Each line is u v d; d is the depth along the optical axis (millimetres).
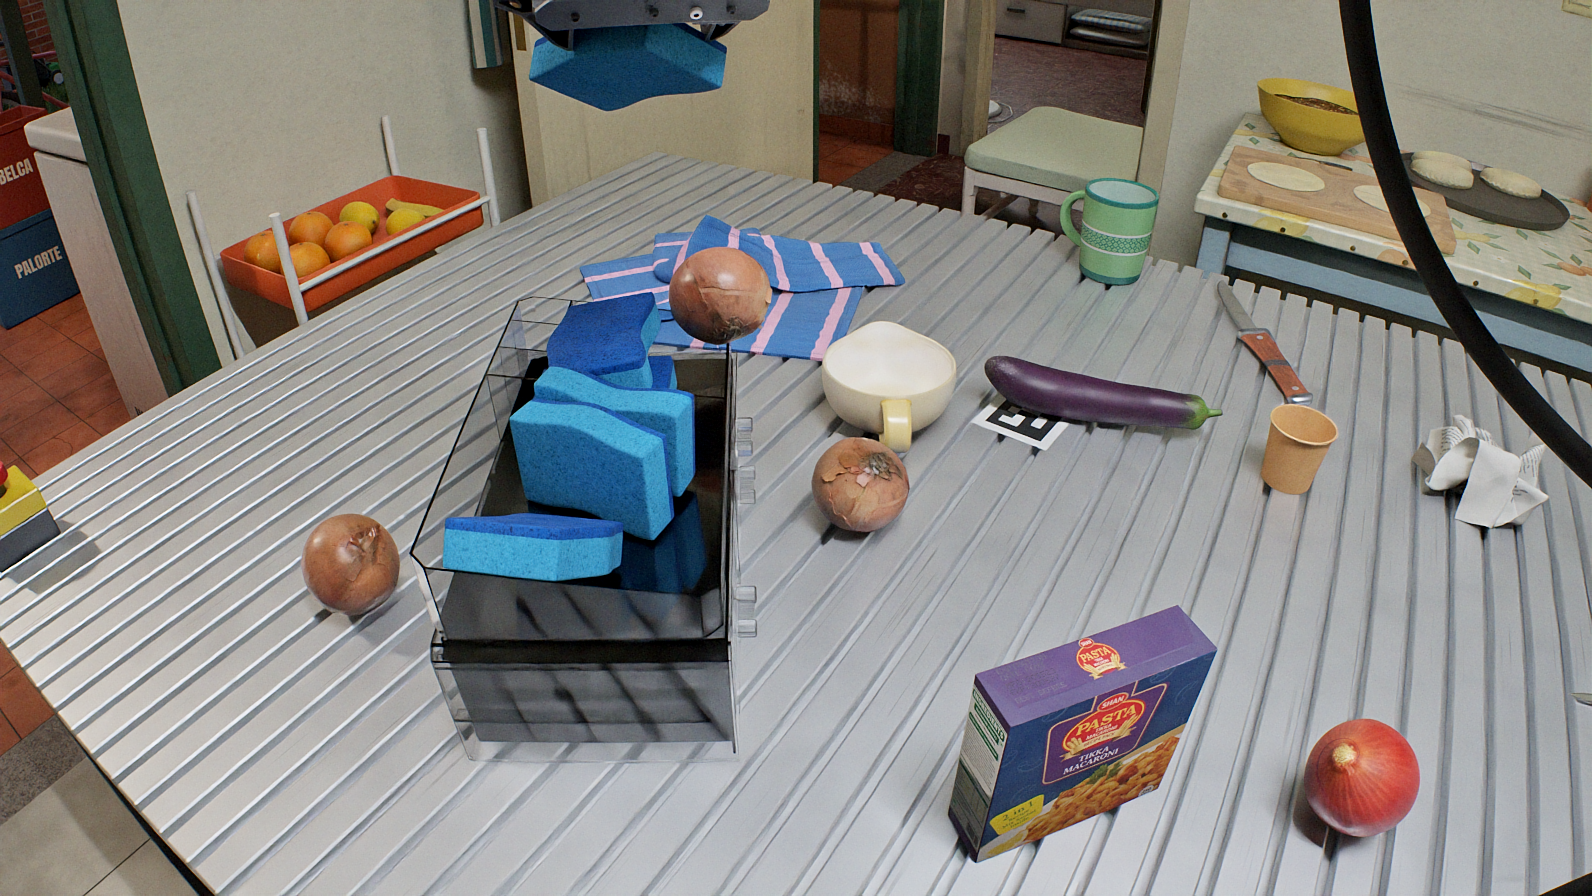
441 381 943
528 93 1514
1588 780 517
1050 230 3108
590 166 1687
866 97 3817
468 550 464
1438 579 690
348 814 529
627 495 559
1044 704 447
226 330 1410
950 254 1190
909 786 557
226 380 959
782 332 1012
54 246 2725
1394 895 471
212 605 672
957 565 737
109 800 1276
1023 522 761
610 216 1304
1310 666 638
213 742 568
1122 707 467
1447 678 619
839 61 3792
